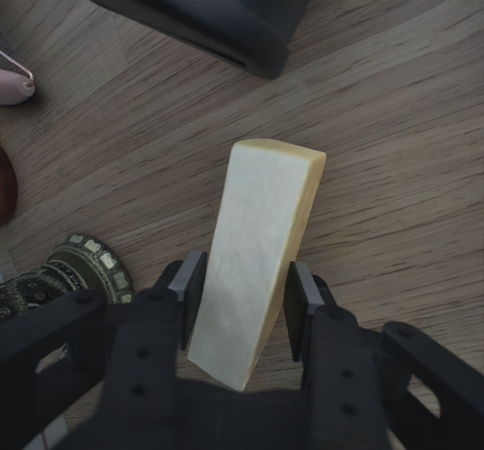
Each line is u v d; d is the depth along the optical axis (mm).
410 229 130
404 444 70
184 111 153
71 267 175
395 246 134
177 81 151
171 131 158
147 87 157
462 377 63
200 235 166
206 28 51
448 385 60
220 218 98
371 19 117
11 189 205
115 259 184
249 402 54
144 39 152
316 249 146
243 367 107
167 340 59
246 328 103
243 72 139
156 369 51
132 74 158
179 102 153
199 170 158
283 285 128
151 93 157
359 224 137
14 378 56
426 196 126
